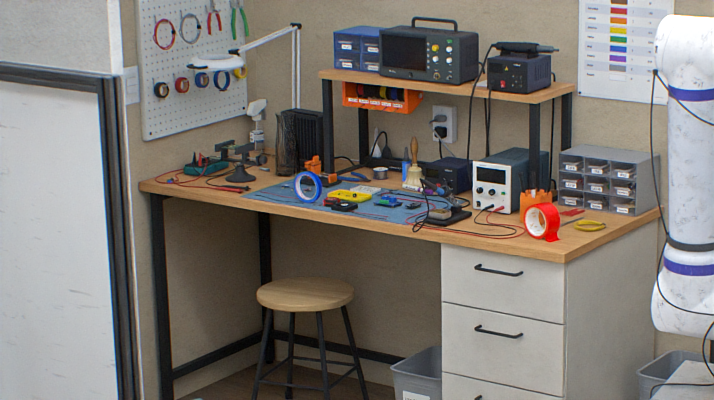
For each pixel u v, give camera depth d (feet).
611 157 17.575
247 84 20.349
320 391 20.401
